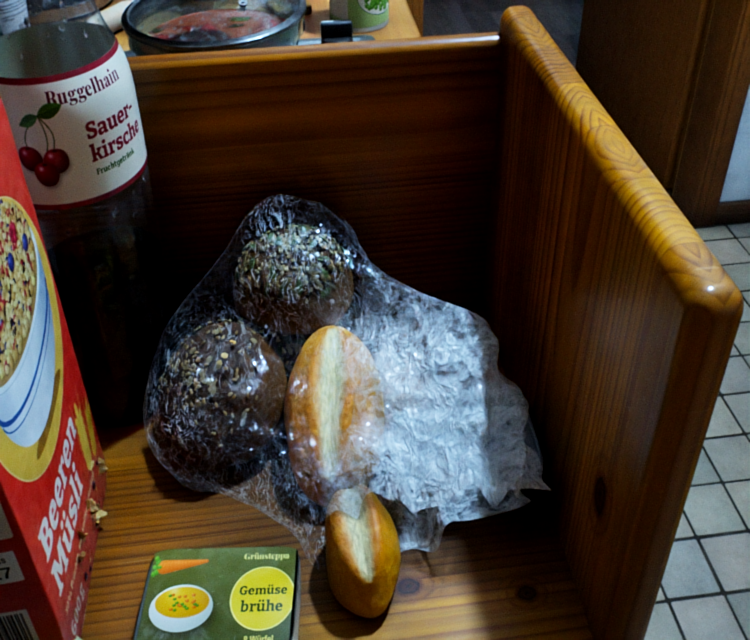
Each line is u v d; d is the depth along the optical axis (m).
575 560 0.438
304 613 0.431
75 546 0.423
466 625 0.424
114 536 0.471
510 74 0.500
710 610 1.327
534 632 0.420
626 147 0.365
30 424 0.368
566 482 0.444
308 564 0.454
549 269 0.448
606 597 0.393
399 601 0.436
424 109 0.532
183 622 0.404
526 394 0.516
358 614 0.421
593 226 0.375
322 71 0.509
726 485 1.523
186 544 0.466
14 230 0.369
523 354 0.516
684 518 1.467
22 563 0.360
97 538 0.470
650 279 0.316
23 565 0.361
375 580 0.413
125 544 0.467
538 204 0.460
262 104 0.516
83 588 0.433
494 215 0.568
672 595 1.349
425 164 0.555
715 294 0.283
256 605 0.411
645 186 0.338
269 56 0.502
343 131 0.534
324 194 0.558
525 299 0.502
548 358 0.462
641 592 0.371
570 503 0.439
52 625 0.387
